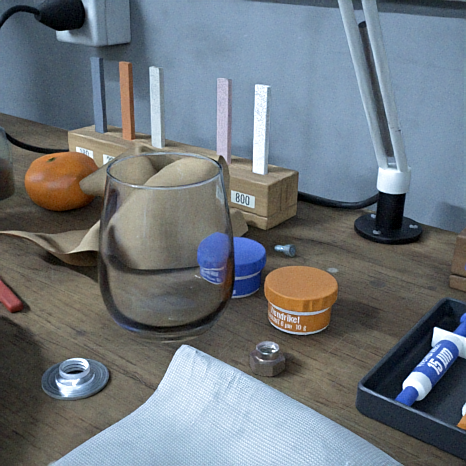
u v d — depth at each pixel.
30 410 0.364
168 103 0.787
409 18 0.583
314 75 0.658
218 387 0.343
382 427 0.358
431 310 0.437
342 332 0.443
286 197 0.607
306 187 0.706
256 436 0.320
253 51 0.692
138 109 0.821
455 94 0.580
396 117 0.517
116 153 0.683
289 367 0.406
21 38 0.914
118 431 0.338
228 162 0.627
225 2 0.694
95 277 0.508
